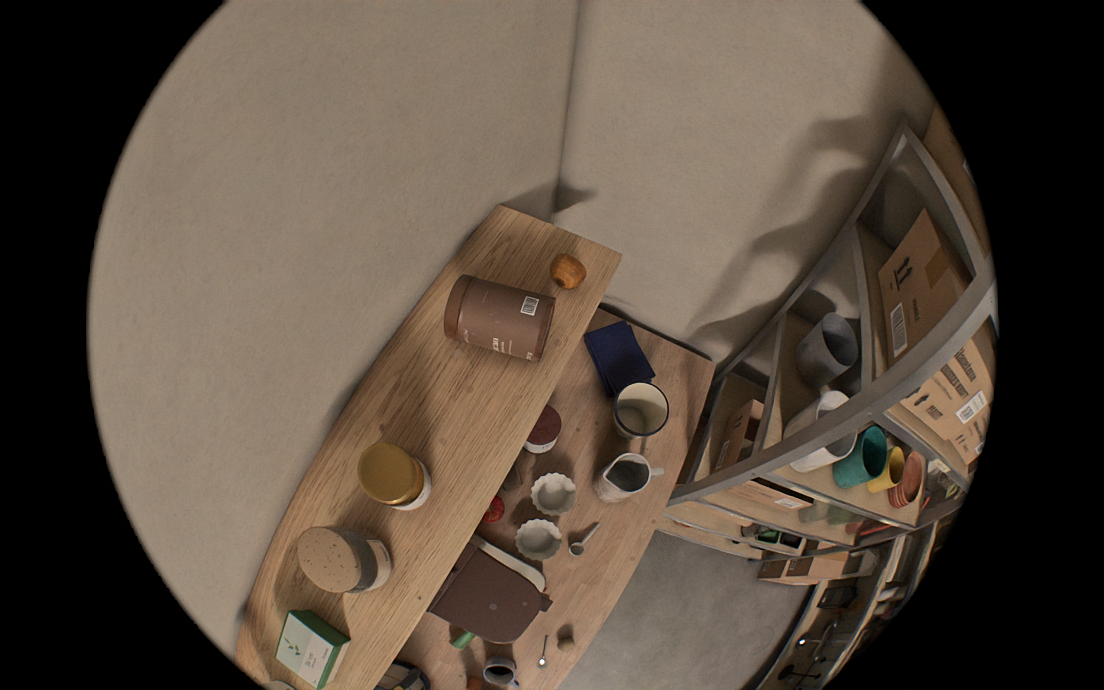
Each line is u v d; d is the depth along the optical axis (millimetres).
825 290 786
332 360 441
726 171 719
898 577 717
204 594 195
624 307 1269
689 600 1519
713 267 953
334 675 269
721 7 412
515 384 541
